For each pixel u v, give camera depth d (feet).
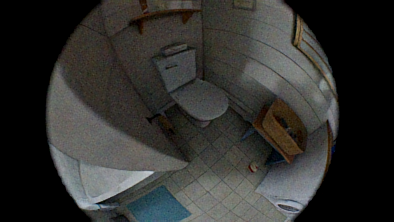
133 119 0.745
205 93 2.731
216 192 2.332
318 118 0.680
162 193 2.365
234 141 3.320
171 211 1.925
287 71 1.279
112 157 0.365
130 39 1.452
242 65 2.465
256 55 1.825
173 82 2.844
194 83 3.051
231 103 3.767
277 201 0.882
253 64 2.111
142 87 2.812
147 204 2.022
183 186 2.550
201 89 2.840
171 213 1.867
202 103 2.526
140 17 0.851
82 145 0.176
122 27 1.014
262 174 2.373
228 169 2.762
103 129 0.252
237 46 2.105
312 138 0.878
